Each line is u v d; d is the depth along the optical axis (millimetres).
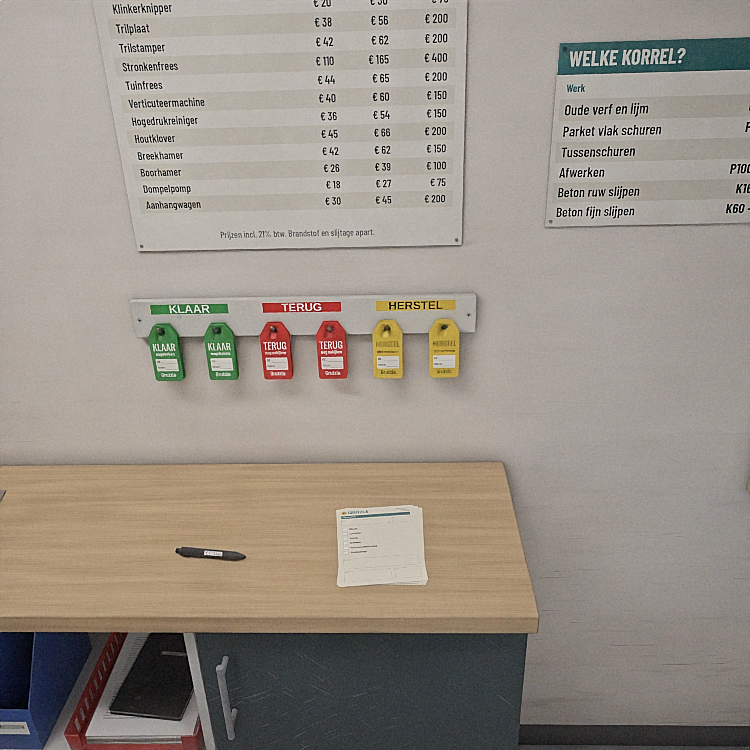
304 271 1343
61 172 1276
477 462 1510
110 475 1505
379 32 1155
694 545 1597
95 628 1157
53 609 1160
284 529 1327
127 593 1188
